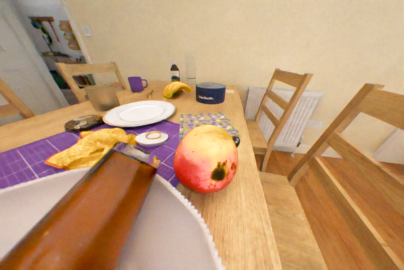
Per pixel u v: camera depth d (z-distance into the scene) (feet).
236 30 3.183
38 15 10.139
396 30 2.724
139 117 1.543
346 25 2.812
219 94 2.091
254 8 2.920
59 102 5.652
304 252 1.218
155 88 3.109
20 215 0.479
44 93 5.071
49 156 0.953
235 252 0.513
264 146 2.692
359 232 0.956
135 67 4.113
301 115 3.627
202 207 0.665
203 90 2.044
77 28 3.784
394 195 0.827
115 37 3.745
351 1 2.620
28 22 10.556
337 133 1.361
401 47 2.846
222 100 2.211
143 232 0.506
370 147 4.177
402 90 3.247
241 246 0.530
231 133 1.322
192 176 0.558
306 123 3.724
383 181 0.896
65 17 9.881
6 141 1.110
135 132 1.284
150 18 3.356
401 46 2.837
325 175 1.359
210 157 0.558
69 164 0.828
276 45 3.204
